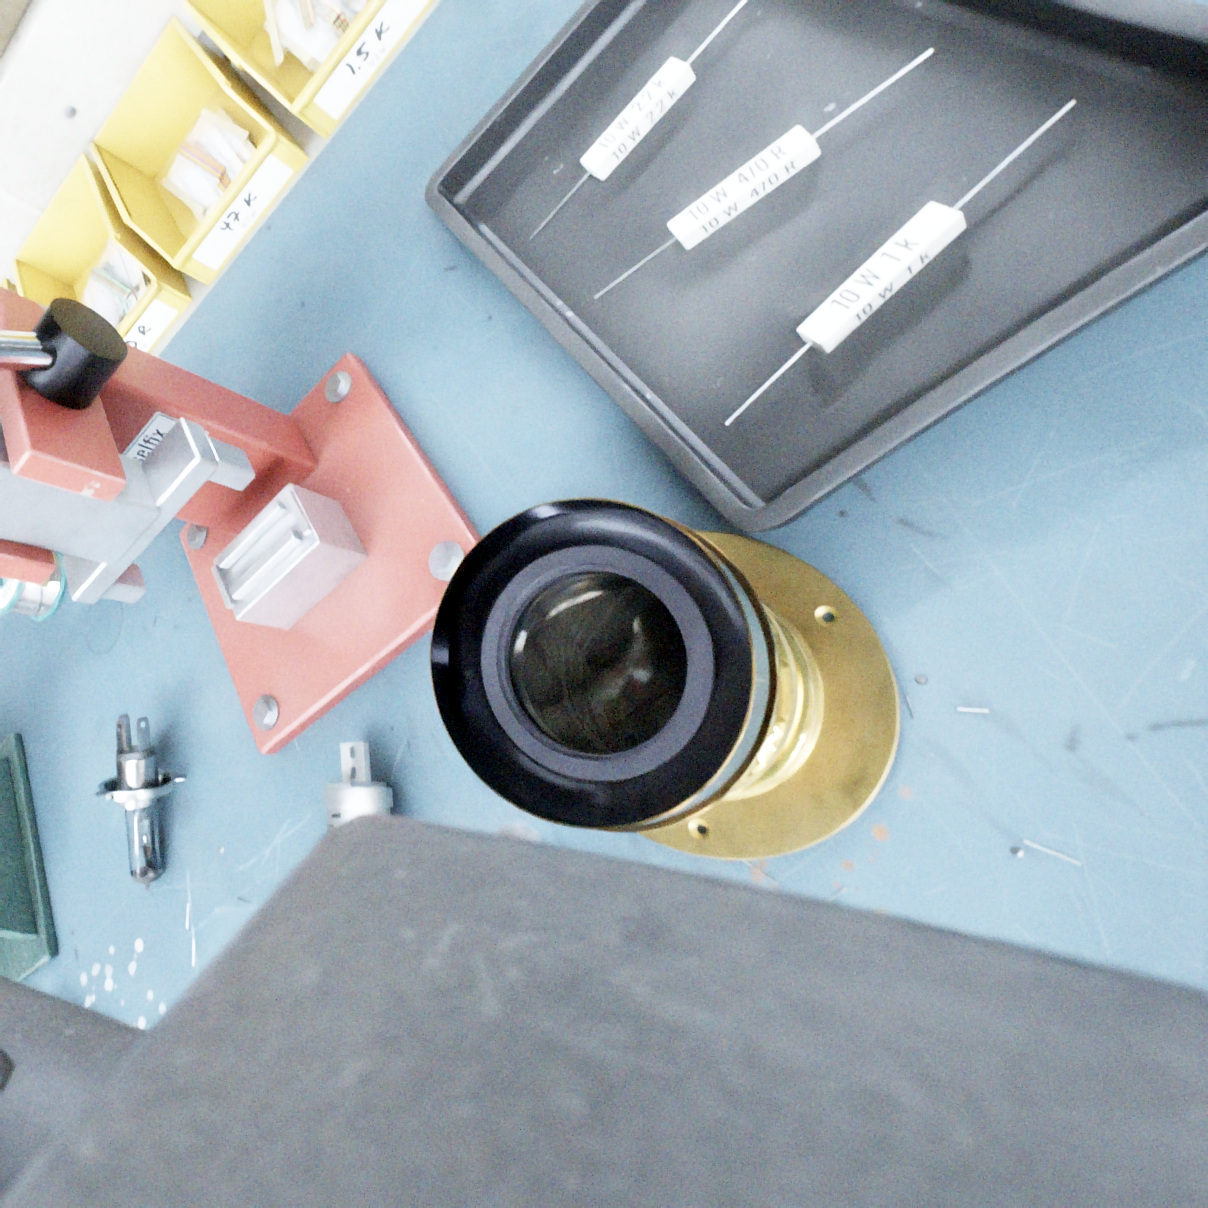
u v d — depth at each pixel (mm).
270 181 500
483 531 342
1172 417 209
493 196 378
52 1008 56
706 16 322
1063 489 219
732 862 250
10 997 58
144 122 596
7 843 514
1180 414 209
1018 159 240
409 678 351
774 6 303
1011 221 238
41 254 654
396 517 363
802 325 261
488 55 407
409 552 353
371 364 413
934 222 242
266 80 476
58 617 573
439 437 371
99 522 296
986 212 242
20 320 305
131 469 309
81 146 665
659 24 336
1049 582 216
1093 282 223
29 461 254
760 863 244
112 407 330
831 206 272
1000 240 238
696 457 267
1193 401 208
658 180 319
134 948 434
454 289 386
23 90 619
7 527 282
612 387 293
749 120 299
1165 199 218
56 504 281
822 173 277
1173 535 204
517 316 356
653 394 300
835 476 237
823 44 287
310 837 368
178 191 576
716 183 302
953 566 230
